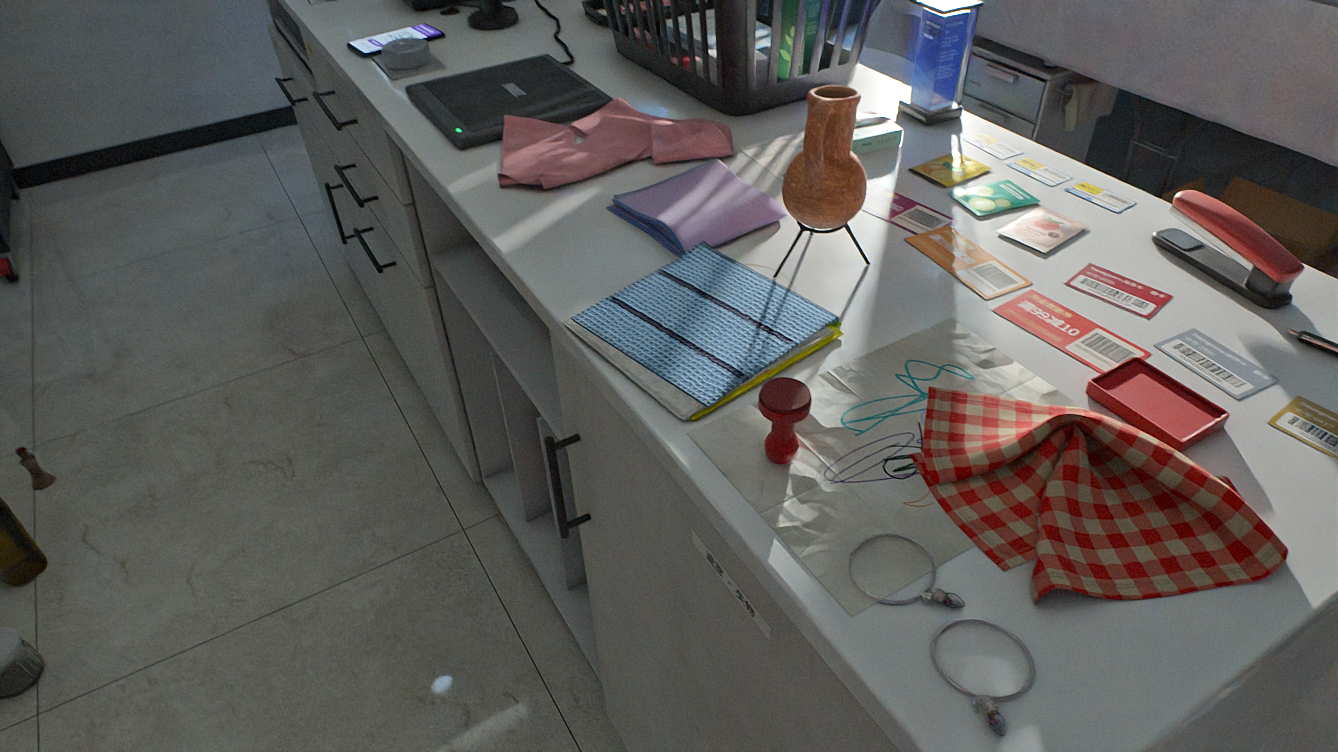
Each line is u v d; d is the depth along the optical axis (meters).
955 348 0.784
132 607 1.681
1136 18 2.161
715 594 0.729
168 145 3.289
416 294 1.582
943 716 0.514
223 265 2.661
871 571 0.596
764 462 0.681
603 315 0.829
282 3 1.764
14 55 2.899
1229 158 2.994
